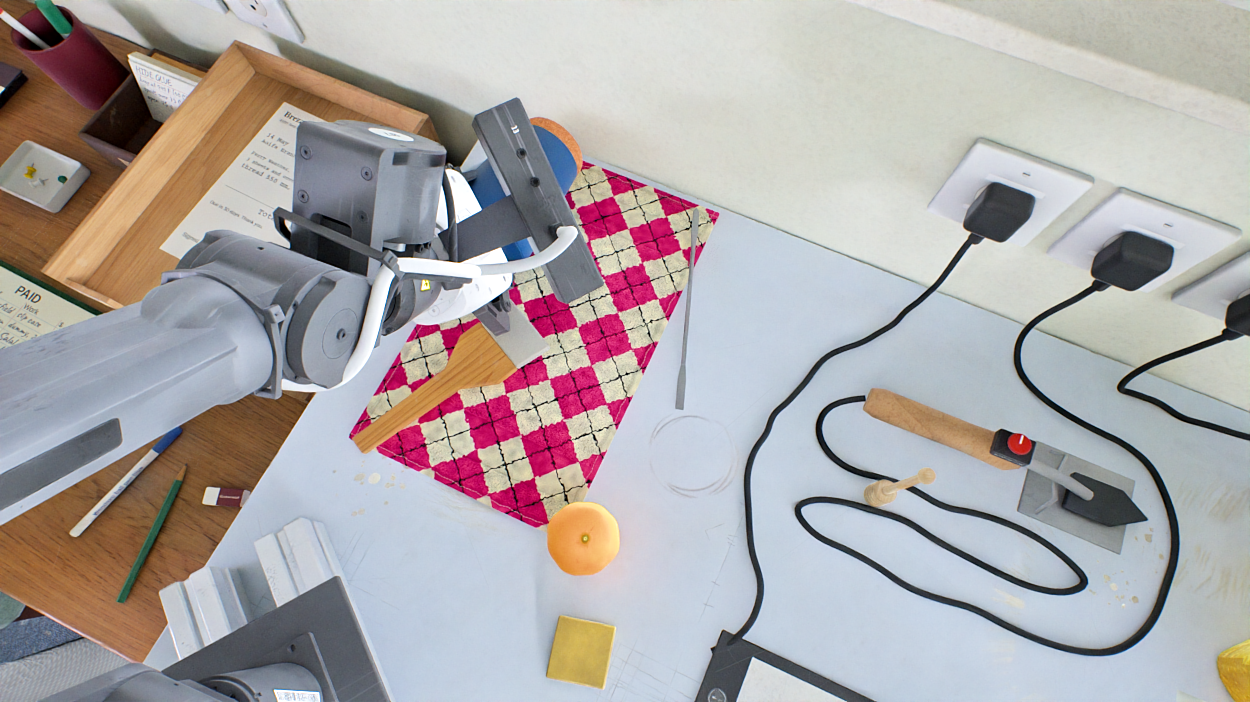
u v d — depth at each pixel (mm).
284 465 567
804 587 539
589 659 512
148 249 678
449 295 436
